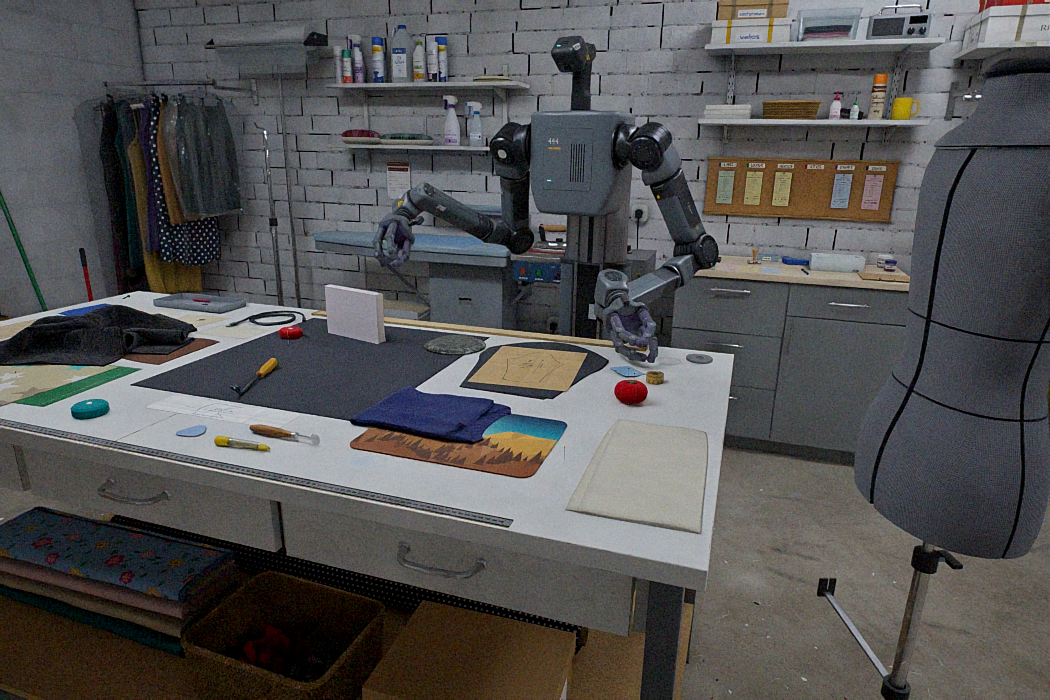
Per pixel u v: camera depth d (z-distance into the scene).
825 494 2.802
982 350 0.966
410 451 1.085
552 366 1.527
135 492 1.173
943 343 1.020
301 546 1.079
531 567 0.945
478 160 3.704
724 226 3.385
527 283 3.660
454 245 3.298
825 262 2.999
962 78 2.899
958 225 0.975
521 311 3.876
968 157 0.983
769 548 2.409
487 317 3.410
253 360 1.536
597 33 3.324
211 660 1.384
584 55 1.864
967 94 2.915
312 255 4.231
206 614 1.613
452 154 3.745
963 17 2.839
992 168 0.926
